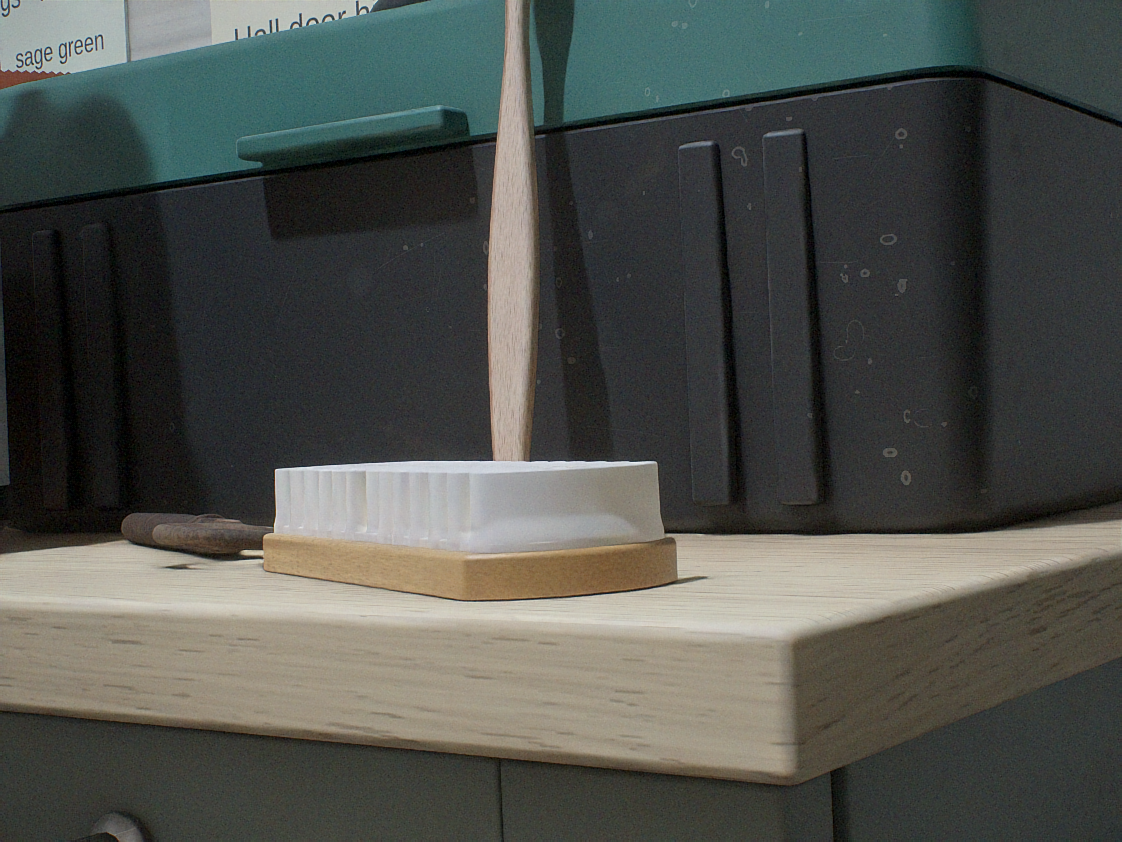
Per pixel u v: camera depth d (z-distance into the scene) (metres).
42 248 0.618
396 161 0.534
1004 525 0.473
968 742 0.357
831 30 0.457
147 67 0.598
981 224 0.446
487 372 0.521
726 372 0.474
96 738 0.401
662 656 0.290
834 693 0.287
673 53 0.483
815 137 0.459
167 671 0.358
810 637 0.281
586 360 0.502
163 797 0.389
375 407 0.545
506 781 0.334
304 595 0.361
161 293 0.592
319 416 0.558
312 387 0.559
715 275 0.474
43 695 0.380
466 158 0.520
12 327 0.633
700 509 0.486
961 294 0.445
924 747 0.341
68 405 0.617
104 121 0.606
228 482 0.581
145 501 0.603
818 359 0.463
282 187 0.559
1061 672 0.367
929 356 0.447
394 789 0.351
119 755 0.397
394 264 0.537
